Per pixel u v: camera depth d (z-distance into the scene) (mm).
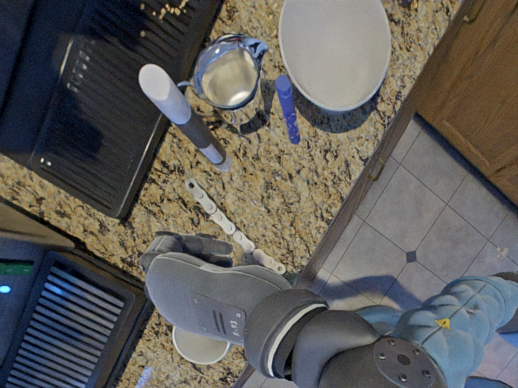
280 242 337
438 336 106
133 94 264
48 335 310
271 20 274
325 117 304
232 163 307
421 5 284
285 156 311
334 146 313
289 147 308
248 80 271
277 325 99
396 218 1202
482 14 626
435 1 285
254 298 115
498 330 274
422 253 1261
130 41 252
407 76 301
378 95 303
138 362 361
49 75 253
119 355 330
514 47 636
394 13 284
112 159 282
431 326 119
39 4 238
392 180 1155
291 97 233
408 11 285
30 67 250
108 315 293
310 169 317
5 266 237
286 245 339
